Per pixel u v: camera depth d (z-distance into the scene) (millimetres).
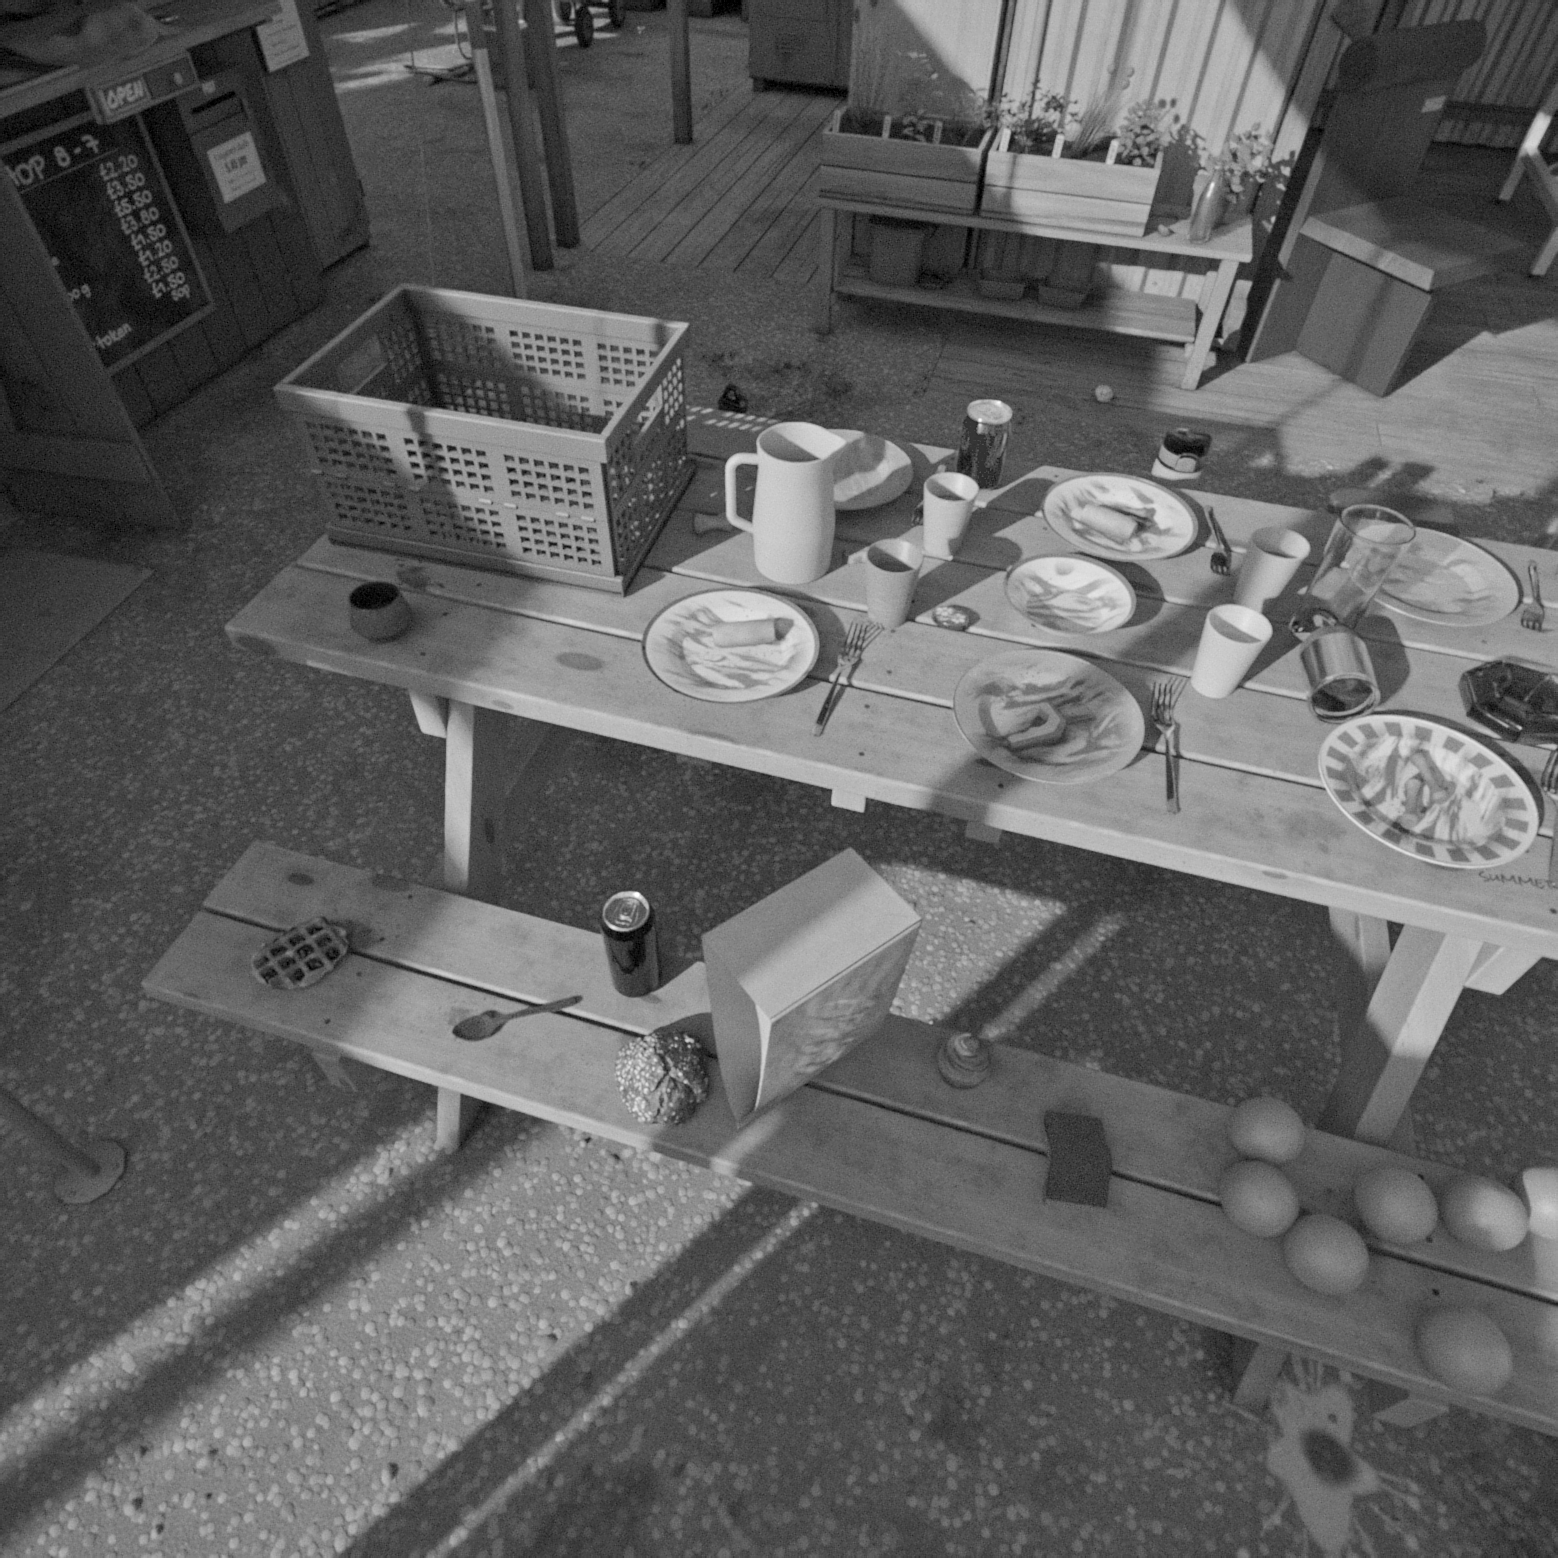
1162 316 3281
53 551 2588
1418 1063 1158
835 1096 1201
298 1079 1665
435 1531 1274
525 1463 1323
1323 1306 1060
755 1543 1272
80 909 1878
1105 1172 1120
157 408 3023
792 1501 1301
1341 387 3316
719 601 1314
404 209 4177
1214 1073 1702
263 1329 1421
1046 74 3138
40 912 1872
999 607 1343
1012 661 1245
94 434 2448
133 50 2414
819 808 2074
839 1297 1461
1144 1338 1434
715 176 4509
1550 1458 1351
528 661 1255
